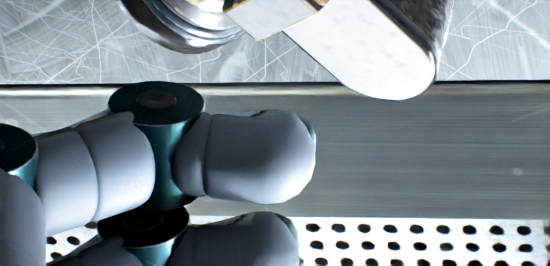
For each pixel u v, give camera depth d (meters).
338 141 0.488
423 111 0.472
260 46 0.461
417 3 0.366
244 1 0.350
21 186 0.226
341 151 0.491
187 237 0.249
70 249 0.831
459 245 0.777
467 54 0.450
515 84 0.461
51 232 0.237
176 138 0.243
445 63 0.454
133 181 0.240
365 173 0.496
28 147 0.233
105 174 0.237
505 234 0.765
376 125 0.480
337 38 0.368
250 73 0.470
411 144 0.483
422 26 0.365
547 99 0.460
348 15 0.361
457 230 0.769
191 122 0.244
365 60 0.372
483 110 0.468
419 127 0.477
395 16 0.359
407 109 0.473
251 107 0.483
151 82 0.253
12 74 0.487
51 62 0.480
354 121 0.480
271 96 0.478
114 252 0.245
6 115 0.504
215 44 0.399
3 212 0.217
